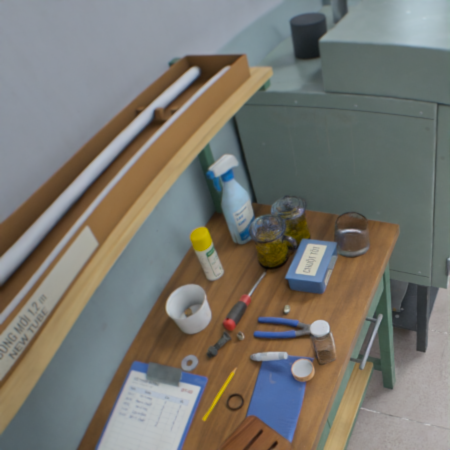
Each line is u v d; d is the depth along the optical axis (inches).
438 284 68.90
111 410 42.12
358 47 42.24
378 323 52.73
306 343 46.03
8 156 28.31
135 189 29.12
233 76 35.90
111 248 27.26
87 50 31.83
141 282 46.17
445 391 79.84
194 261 51.93
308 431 41.38
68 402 38.35
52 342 23.70
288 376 44.08
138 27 35.54
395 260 67.02
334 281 49.91
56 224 28.64
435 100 45.58
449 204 56.72
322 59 44.13
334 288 49.43
